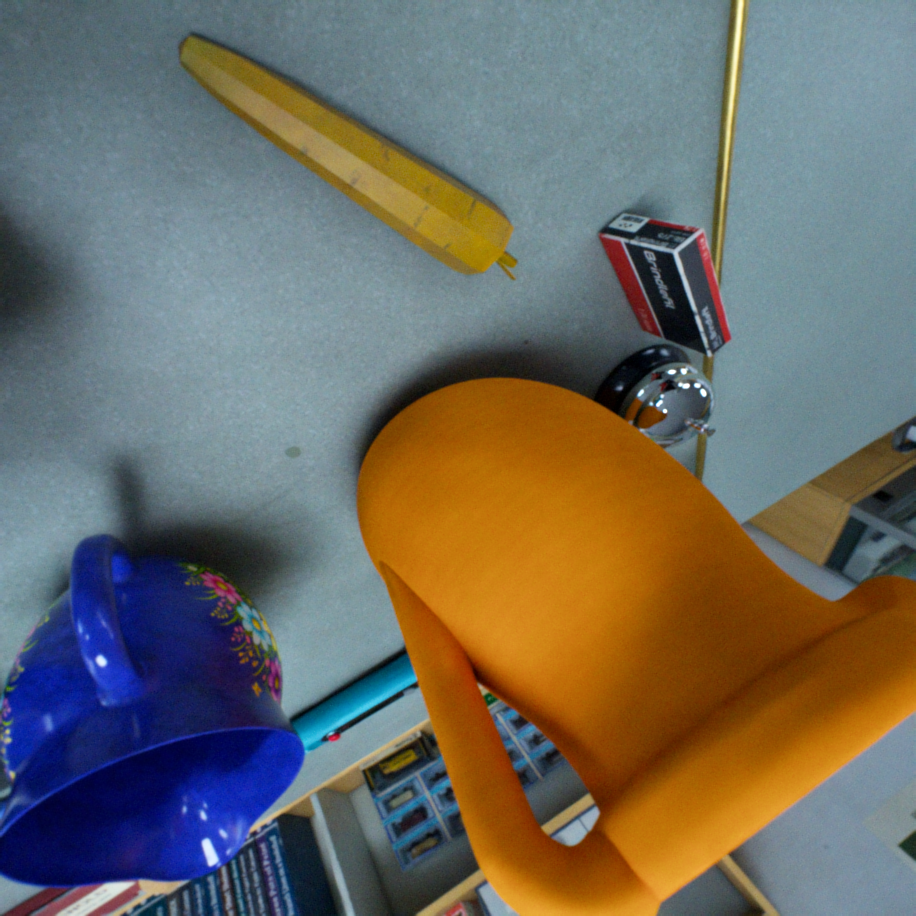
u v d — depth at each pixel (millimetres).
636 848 127
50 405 195
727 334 282
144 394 208
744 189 291
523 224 240
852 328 447
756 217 309
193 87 160
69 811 200
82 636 156
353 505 300
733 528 184
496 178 221
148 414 214
